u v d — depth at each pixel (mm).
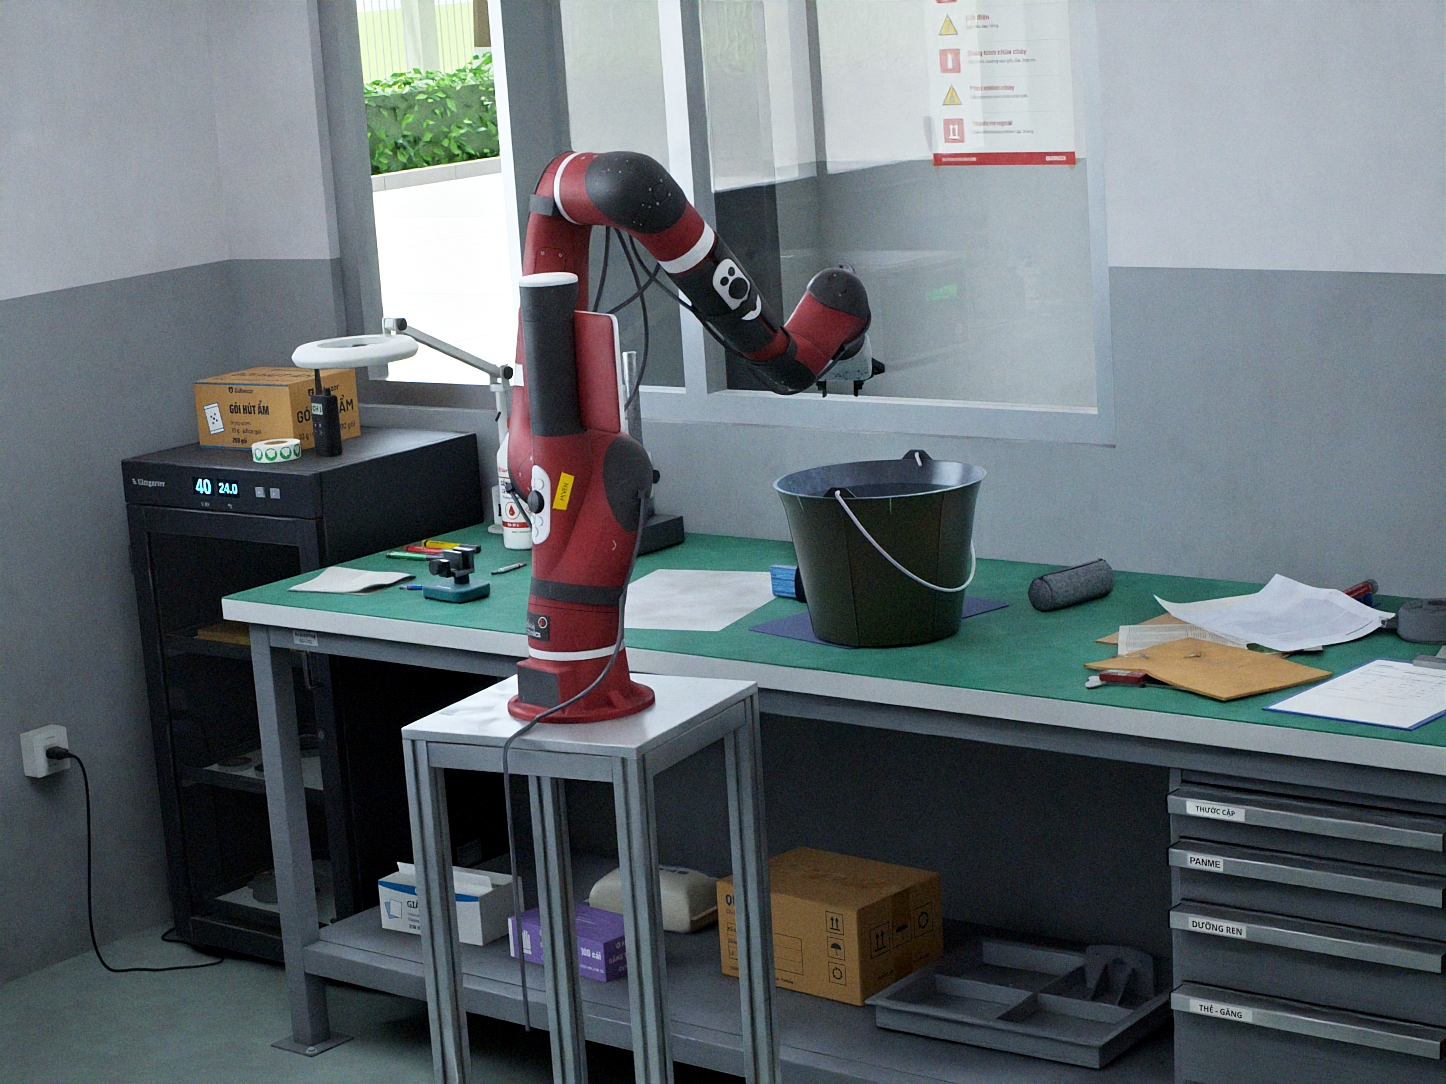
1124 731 3892
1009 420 4842
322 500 5282
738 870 4189
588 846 5701
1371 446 4370
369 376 5843
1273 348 4444
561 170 4076
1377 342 4321
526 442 4140
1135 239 4561
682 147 5166
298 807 5166
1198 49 4402
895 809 5166
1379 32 4192
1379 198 4260
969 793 5048
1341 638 4135
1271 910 3836
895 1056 4461
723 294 4099
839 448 5058
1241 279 4452
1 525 5619
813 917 4710
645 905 3902
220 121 5910
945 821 5098
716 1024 4662
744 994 4238
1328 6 4237
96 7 5647
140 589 5659
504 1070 5081
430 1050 5205
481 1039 5239
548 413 3950
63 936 5849
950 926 5033
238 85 5849
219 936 5753
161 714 5707
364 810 5451
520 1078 5037
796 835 5336
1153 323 4577
